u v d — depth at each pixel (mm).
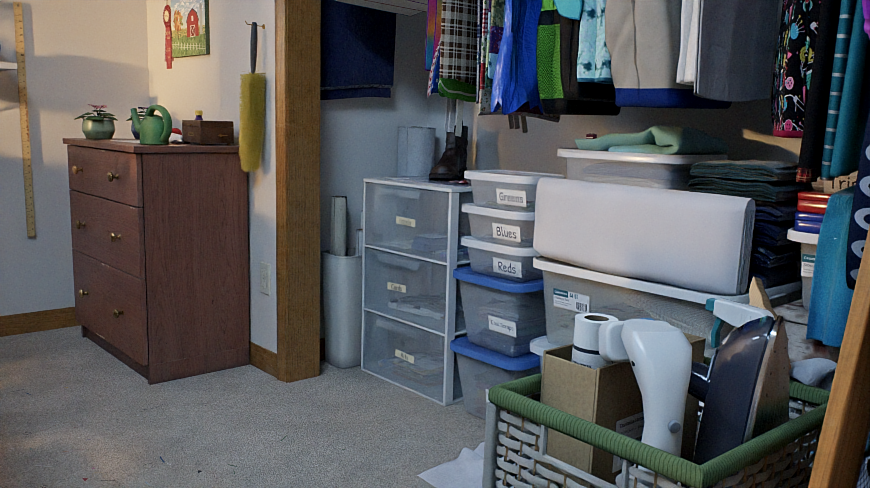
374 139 2930
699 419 1069
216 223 2658
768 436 840
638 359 843
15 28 2965
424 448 2140
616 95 1791
